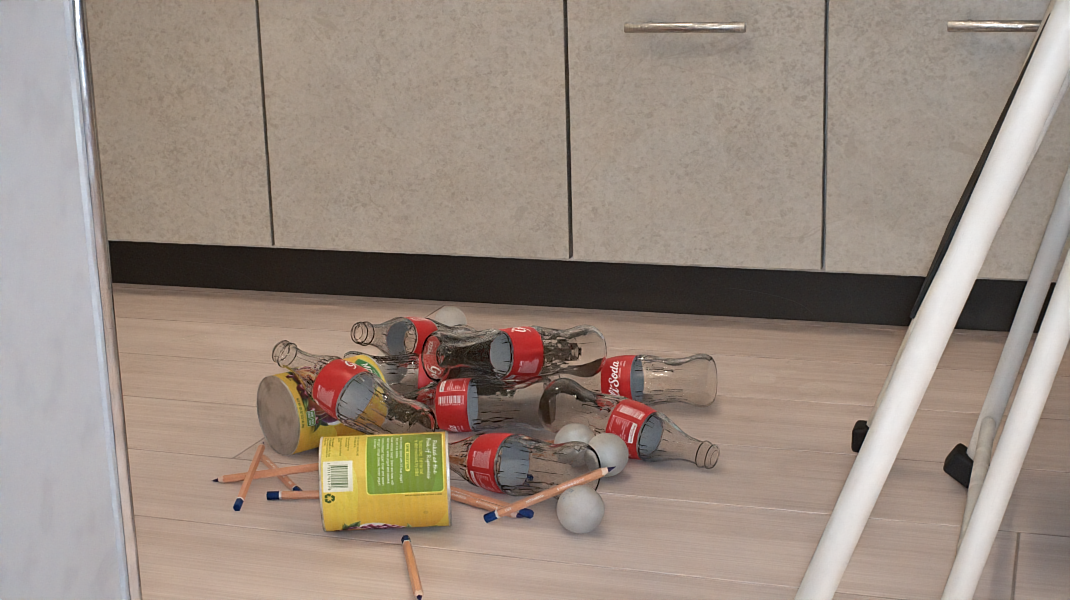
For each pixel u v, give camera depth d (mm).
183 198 2016
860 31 1689
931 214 1710
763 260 1784
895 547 1187
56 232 538
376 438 1237
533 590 1130
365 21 1876
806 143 1736
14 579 517
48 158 531
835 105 1716
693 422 1496
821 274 1837
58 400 542
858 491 927
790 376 1635
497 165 1863
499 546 1212
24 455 521
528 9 1805
